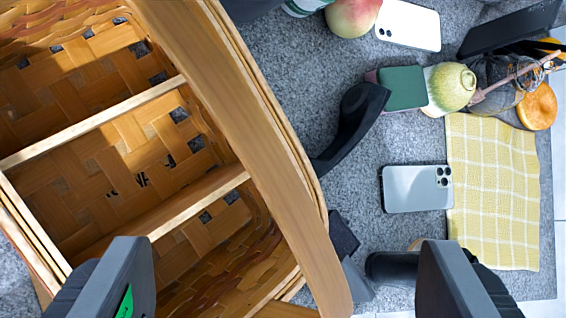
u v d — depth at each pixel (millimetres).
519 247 940
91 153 542
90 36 559
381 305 751
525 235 953
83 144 538
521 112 963
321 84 729
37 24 474
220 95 305
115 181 553
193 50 302
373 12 701
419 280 121
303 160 521
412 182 796
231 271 555
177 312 527
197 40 305
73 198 528
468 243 862
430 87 802
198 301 531
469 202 876
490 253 889
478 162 899
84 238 530
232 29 489
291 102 698
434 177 821
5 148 498
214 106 302
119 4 544
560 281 1003
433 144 846
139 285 111
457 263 106
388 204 767
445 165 836
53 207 517
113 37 566
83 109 541
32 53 516
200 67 302
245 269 552
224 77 308
